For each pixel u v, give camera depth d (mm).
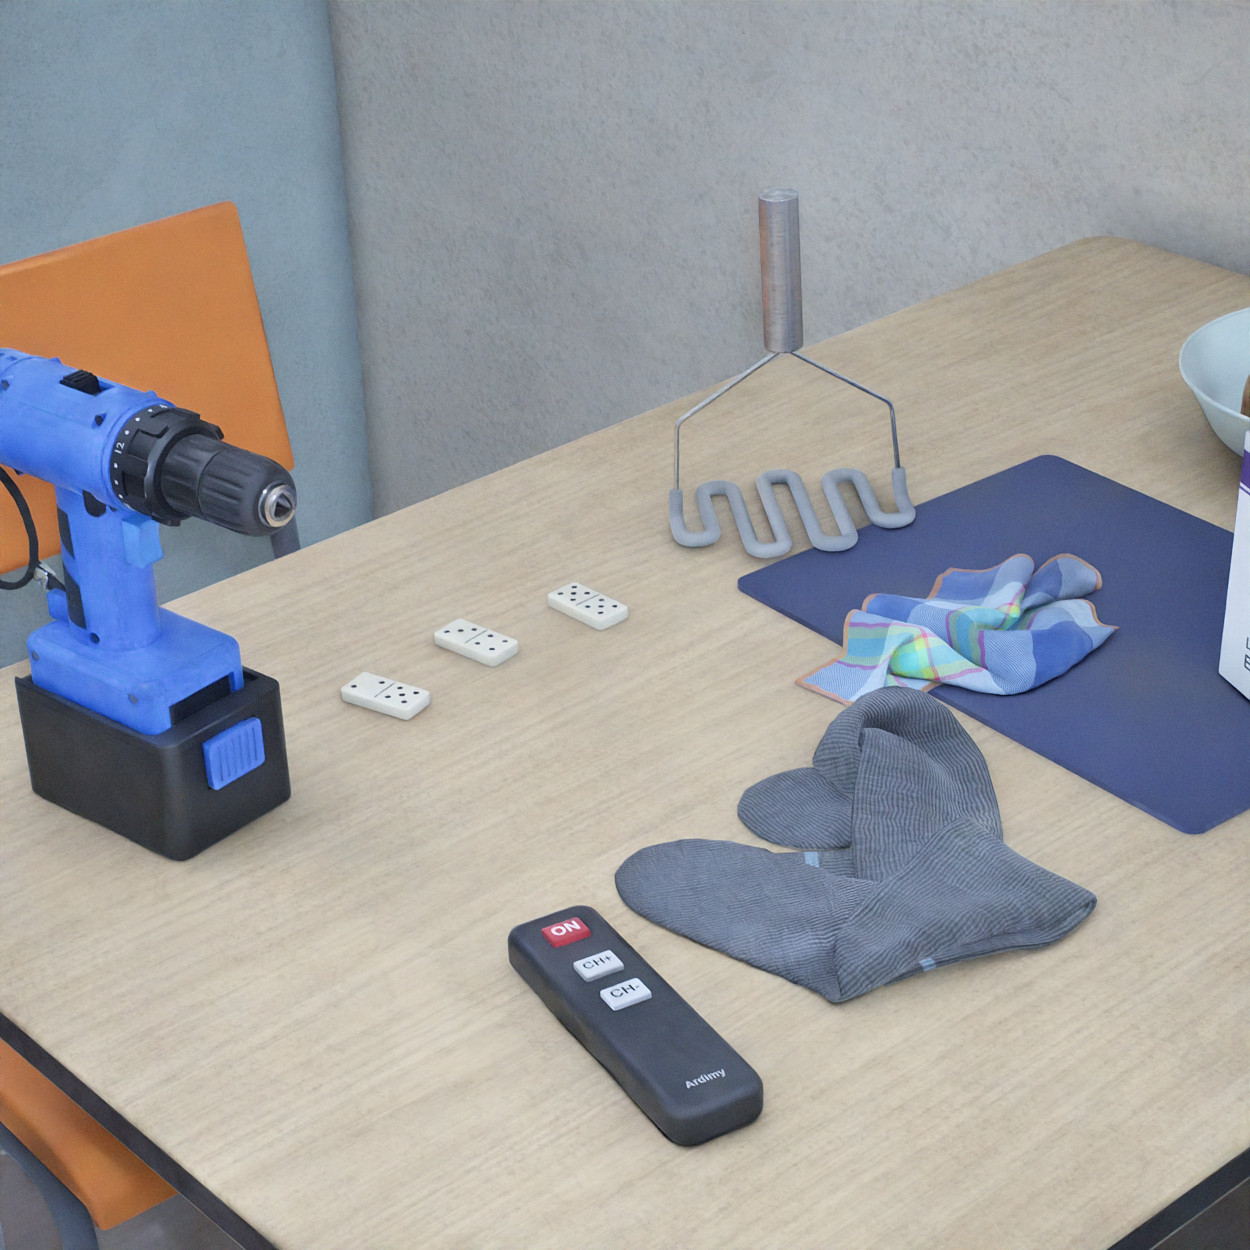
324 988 1320
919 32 2267
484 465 2977
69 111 2739
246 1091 1253
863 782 1415
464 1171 1198
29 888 1405
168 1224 2288
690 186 2556
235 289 2038
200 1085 1258
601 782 1473
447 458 3028
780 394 1908
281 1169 1204
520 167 2745
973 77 2239
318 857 1420
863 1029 1276
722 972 1319
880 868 1372
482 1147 1212
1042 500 1740
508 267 2819
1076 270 2088
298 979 1327
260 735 1428
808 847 1406
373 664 1595
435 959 1337
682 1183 1186
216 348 2035
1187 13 2052
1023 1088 1233
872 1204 1169
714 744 1503
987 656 1525
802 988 1305
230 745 1413
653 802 1454
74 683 1426
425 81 2817
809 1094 1235
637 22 2533
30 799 1480
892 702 1460
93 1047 1286
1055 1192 1171
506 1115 1230
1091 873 1380
